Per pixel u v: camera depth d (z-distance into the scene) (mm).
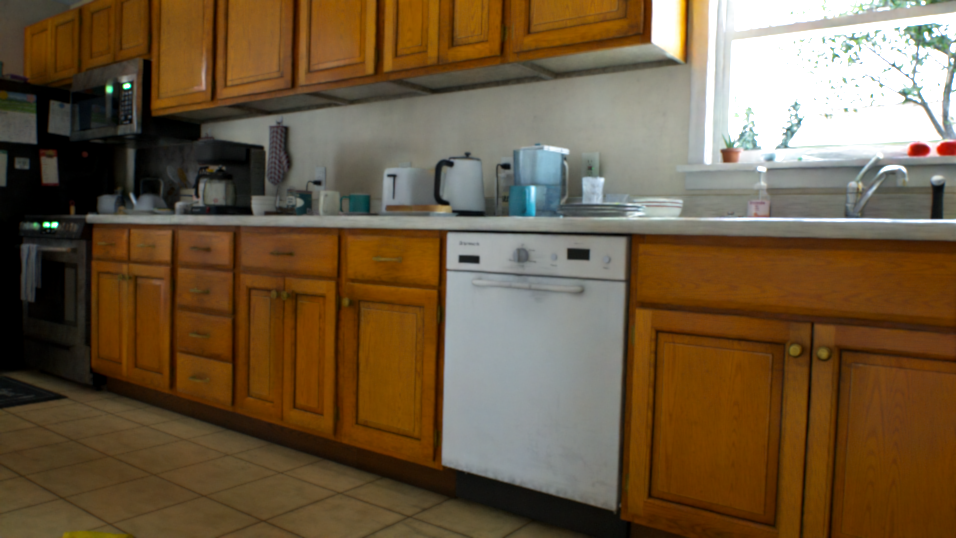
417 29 2645
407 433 2307
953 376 1420
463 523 2104
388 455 2473
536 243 2001
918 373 1457
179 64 3583
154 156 4328
